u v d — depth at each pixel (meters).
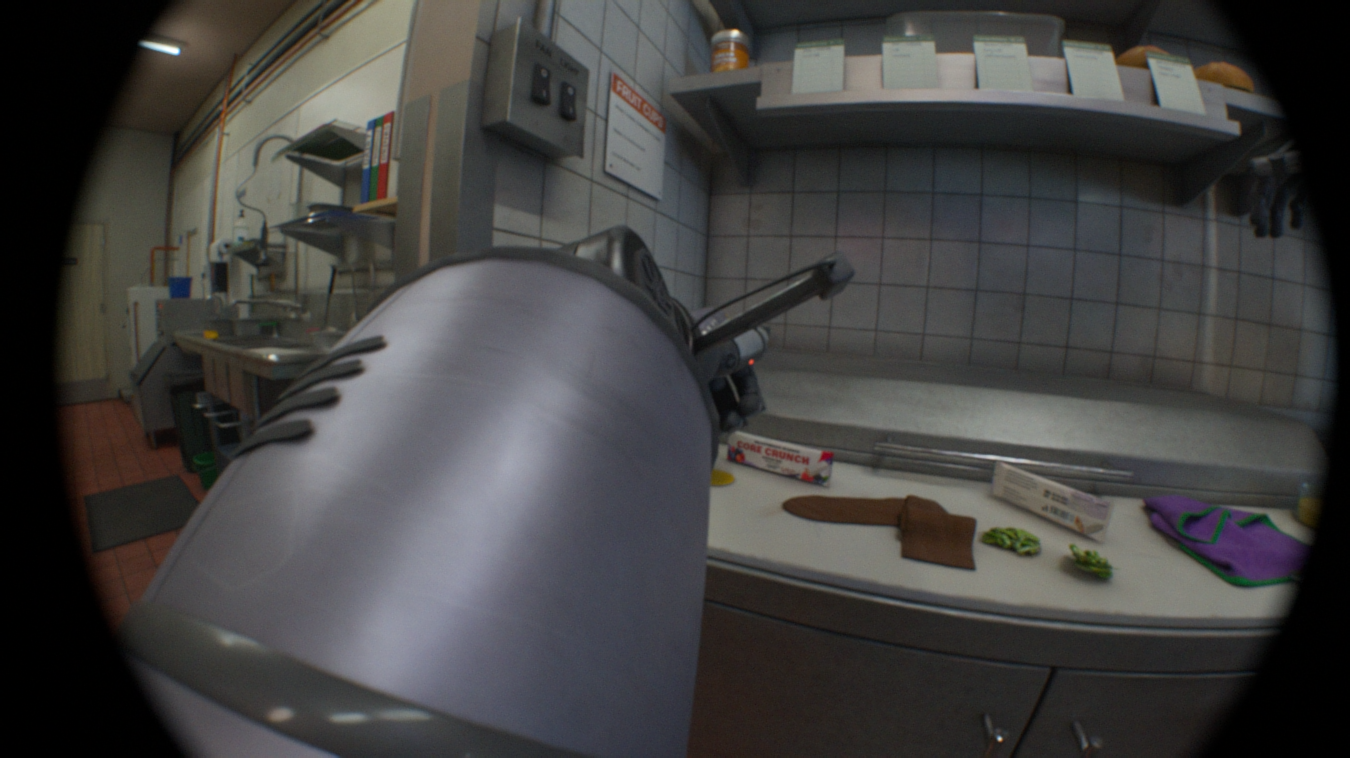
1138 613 0.245
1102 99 0.487
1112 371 0.796
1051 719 0.271
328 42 1.777
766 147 1.034
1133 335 0.770
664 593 0.085
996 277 0.877
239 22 1.974
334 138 1.401
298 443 0.065
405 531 0.057
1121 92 0.483
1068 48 0.516
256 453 0.066
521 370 0.088
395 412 0.071
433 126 0.445
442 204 0.445
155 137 3.126
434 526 0.059
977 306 0.899
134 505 1.477
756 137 0.970
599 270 0.127
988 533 0.382
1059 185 0.799
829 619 0.333
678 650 0.085
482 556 0.060
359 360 0.081
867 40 0.910
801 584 0.341
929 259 0.927
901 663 0.318
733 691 0.380
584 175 0.630
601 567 0.073
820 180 0.997
